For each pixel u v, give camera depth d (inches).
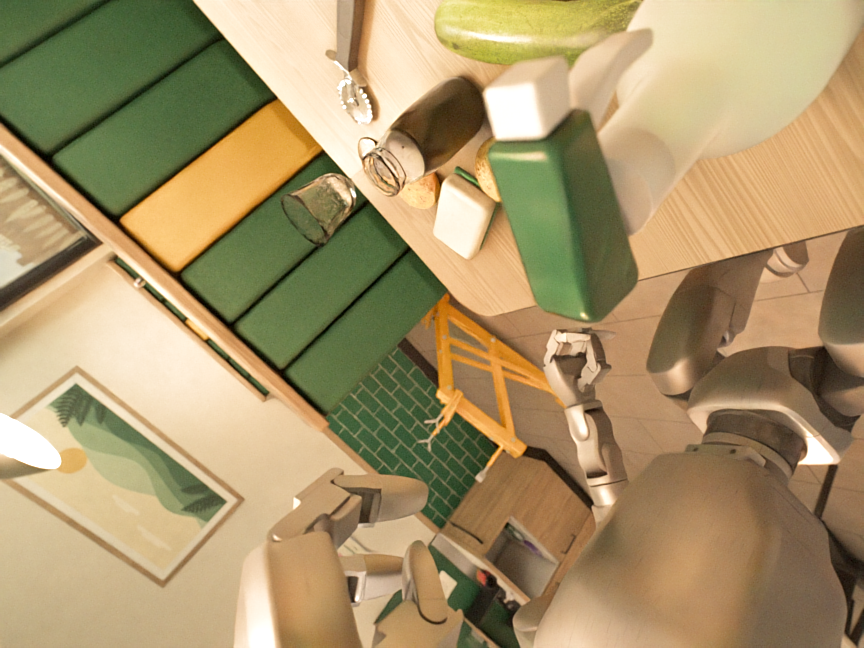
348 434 121.28
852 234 19.47
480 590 133.87
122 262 98.86
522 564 128.53
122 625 96.41
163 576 100.13
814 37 6.34
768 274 29.34
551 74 4.09
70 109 36.99
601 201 5.16
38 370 93.94
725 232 14.71
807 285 44.41
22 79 35.96
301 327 43.54
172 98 39.36
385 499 9.40
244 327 41.81
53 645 91.49
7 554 89.62
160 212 39.25
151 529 99.87
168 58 39.26
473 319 95.41
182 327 102.40
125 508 98.14
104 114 38.15
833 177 11.85
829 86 10.65
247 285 41.79
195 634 101.97
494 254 23.74
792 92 6.78
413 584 8.53
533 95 4.03
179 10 39.41
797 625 13.93
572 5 11.85
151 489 100.51
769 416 18.74
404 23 16.75
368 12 17.45
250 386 107.70
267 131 42.02
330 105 23.36
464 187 20.04
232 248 41.27
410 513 9.83
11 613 89.23
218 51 40.49
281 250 42.73
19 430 68.63
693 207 14.78
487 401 126.69
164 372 103.75
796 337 49.36
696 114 6.14
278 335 42.84
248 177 41.57
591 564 17.98
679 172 6.13
